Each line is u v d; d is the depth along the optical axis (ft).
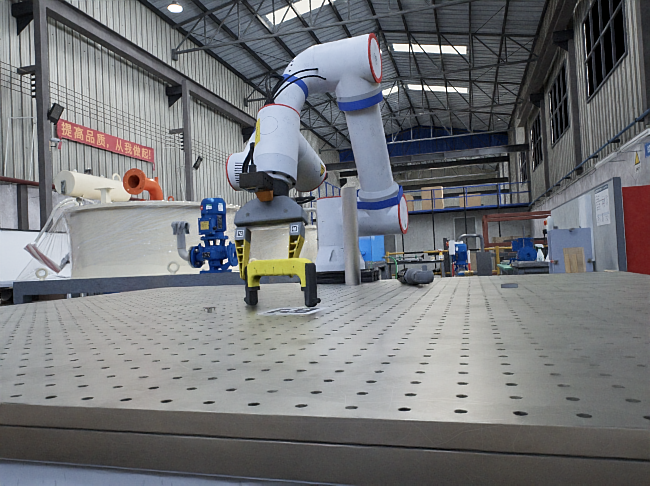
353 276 4.212
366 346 1.323
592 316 1.678
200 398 0.888
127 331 1.886
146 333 1.802
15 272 19.512
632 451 0.644
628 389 0.815
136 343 1.579
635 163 27.682
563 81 46.689
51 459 0.897
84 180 14.556
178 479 0.863
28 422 0.908
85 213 12.780
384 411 0.762
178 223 12.070
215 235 11.803
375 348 1.288
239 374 1.064
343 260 4.686
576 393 0.807
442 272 32.469
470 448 0.698
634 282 3.067
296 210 2.739
